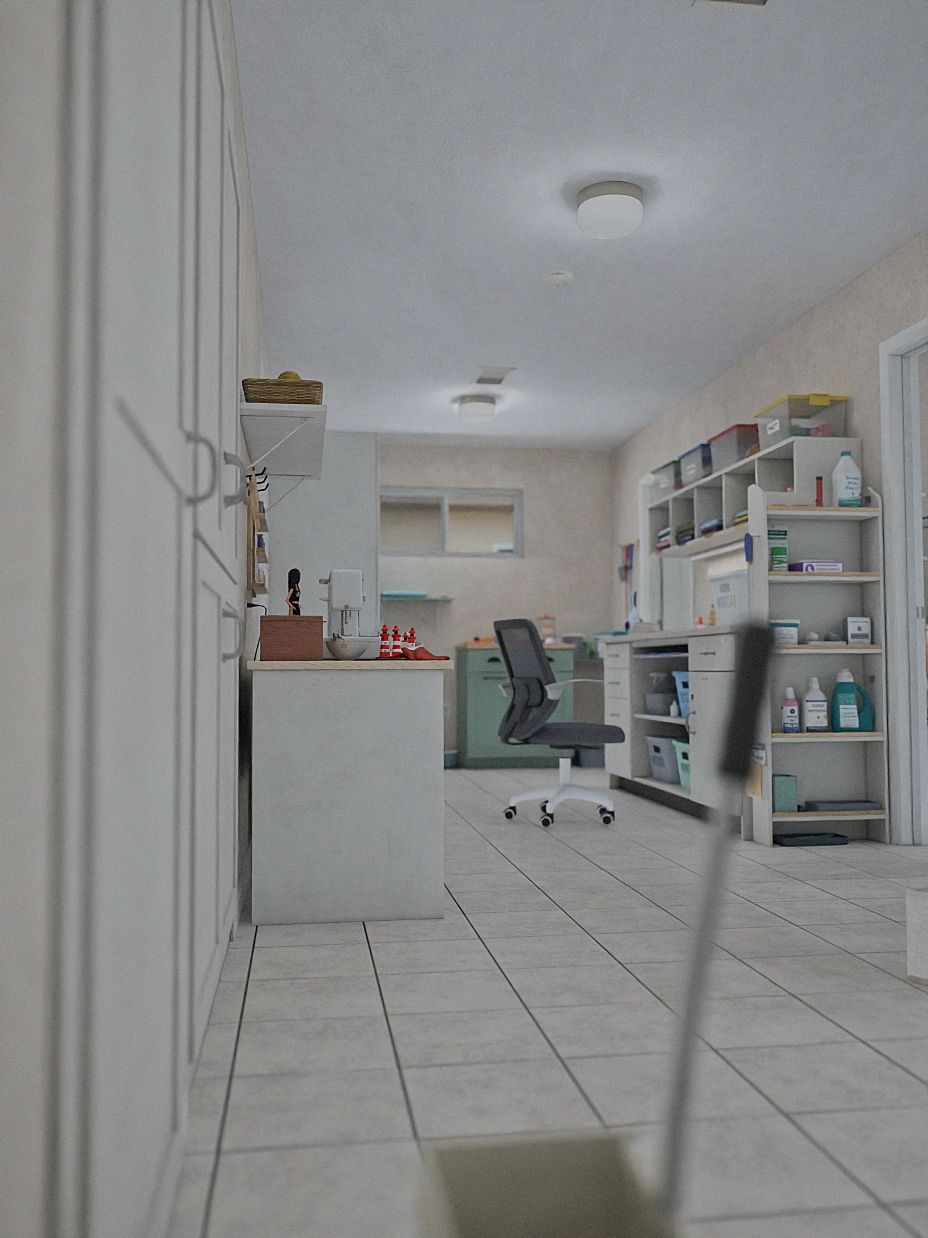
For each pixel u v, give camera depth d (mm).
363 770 3118
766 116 3354
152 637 1284
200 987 1913
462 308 5131
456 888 3561
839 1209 1448
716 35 2923
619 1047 2064
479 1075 1924
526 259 4519
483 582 8300
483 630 8282
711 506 5822
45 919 801
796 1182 1520
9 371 698
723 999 2360
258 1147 1638
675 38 2936
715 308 5145
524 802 5837
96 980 895
